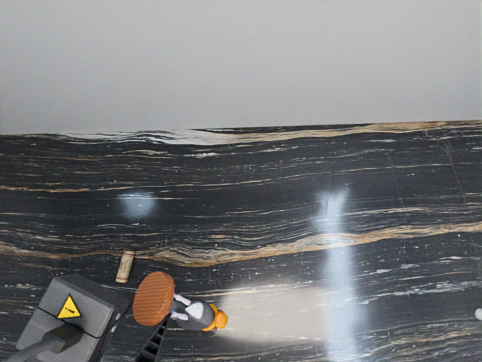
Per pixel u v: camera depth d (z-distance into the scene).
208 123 0.737
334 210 0.690
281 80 0.565
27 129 0.752
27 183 0.736
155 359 0.256
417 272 0.643
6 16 0.407
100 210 0.709
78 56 0.489
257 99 0.631
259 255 0.665
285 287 0.643
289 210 0.694
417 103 0.661
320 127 0.755
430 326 0.611
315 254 0.662
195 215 0.698
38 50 0.473
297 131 0.754
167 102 0.636
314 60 0.510
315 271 0.651
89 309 0.155
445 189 0.696
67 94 0.599
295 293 0.639
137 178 0.730
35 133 0.776
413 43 0.474
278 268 0.656
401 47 0.483
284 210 0.694
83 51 0.478
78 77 0.544
